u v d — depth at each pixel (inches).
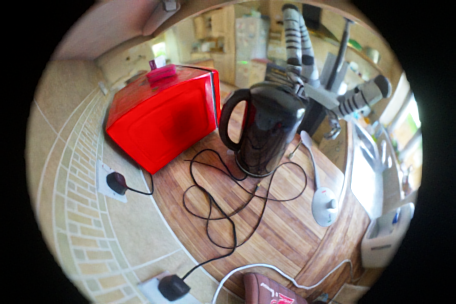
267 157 10.55
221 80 113.31
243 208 12.59
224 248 9.92
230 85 106.66
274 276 7.27
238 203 13.08
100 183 4.82
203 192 13.98
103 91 11.14
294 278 6.43
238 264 8.84
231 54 76.44
